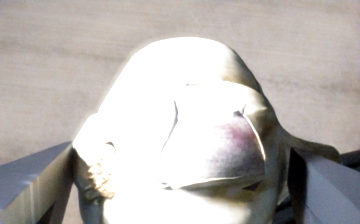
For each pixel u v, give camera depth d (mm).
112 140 178
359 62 383
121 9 371
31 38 361
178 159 160
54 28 364
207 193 163
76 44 363
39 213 160
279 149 173
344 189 153
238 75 178
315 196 168
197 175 160
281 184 190
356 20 389
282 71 376
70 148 186
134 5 373
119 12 371
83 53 363
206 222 163
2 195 143
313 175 169
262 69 374
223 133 161
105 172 176
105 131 178
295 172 184
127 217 166
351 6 391
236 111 164
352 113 376
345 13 389
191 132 160
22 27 361
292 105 372
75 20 366
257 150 165
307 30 383
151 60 171
